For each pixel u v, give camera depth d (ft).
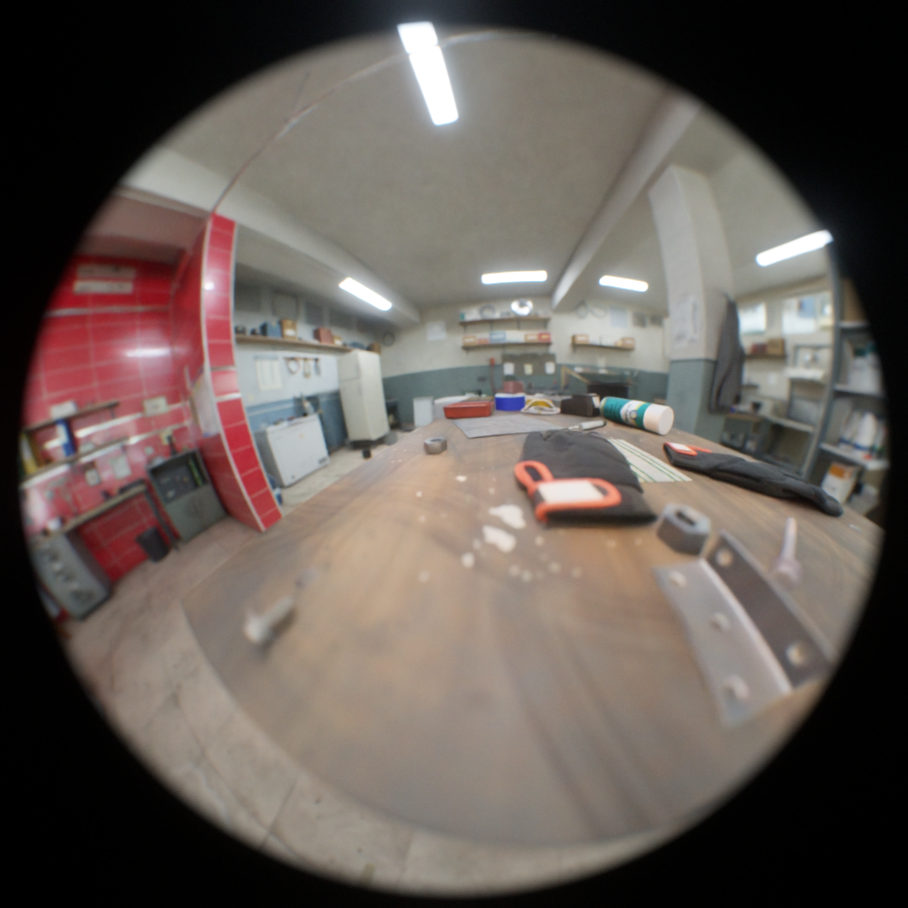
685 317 2.296
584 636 0.167
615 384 1.596
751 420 2.000
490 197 3.668
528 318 12.359
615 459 0.501
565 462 0.556
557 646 0.166
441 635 0.201
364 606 0.239
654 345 10.662
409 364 16.299
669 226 1.463
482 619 0.218
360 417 11.025
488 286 10.979
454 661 0.168
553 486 0.429
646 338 10.691
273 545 0.347
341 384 10.479
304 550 0.344
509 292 11.813
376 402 11.649
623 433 1.030
